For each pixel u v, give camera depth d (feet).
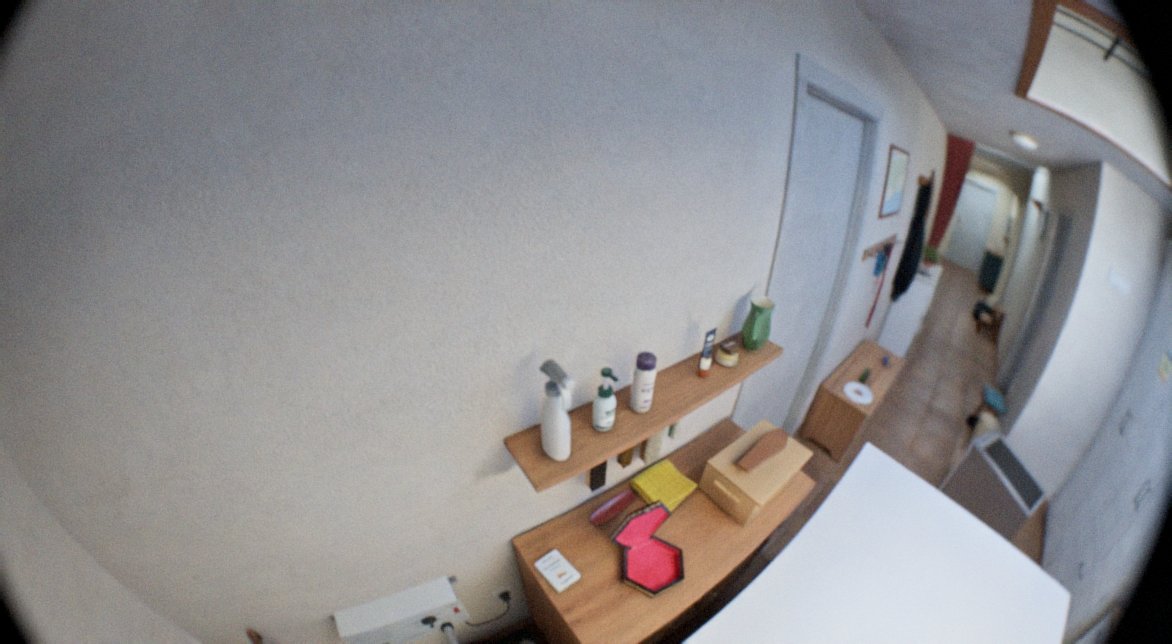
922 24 2.421
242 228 1.235
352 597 2.444
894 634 1.646
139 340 1.048
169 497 1.307
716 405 4.220
